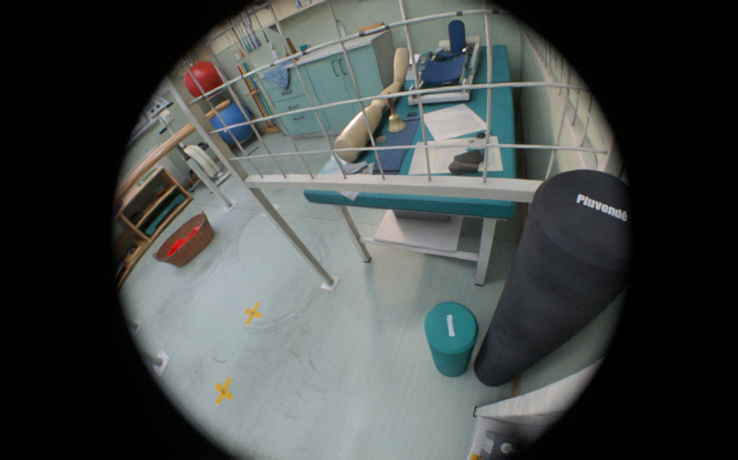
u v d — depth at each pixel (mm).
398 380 928
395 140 954
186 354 1288
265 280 1507
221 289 1572
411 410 843
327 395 960
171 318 1529
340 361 1044
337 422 879
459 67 1086
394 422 830
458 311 613
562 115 291
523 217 1259
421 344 997
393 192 536
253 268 1615
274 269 1549
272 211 895
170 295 1701
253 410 985
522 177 1454
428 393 866
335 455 797
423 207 705
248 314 1363
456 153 782
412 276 1225
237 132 3116
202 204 2599
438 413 811
